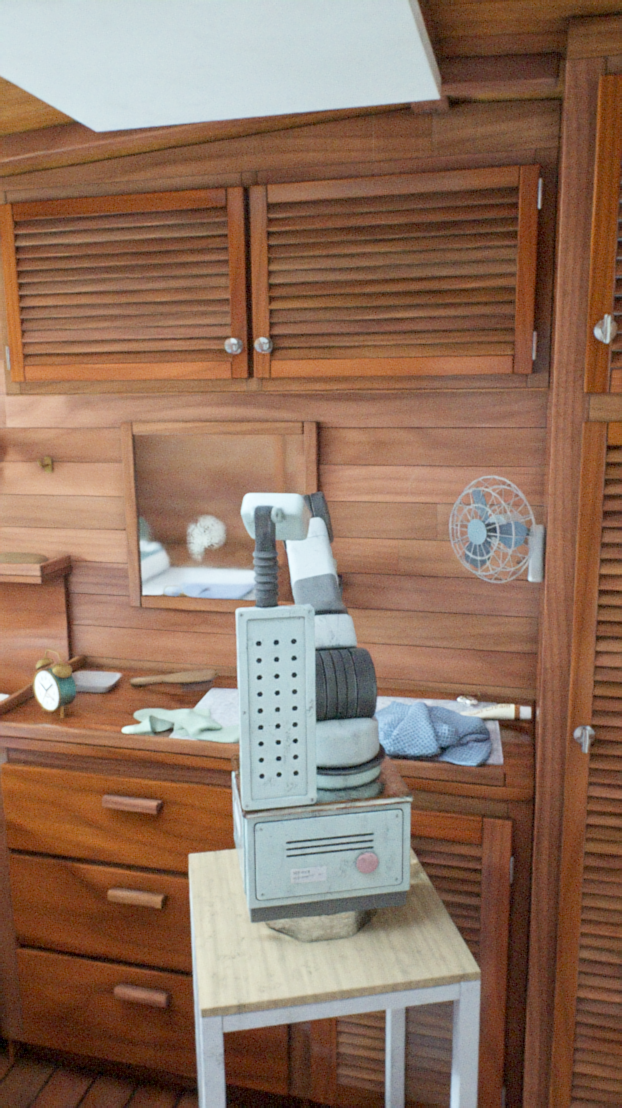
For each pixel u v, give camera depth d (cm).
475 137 160.4
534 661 202.0
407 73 124.6
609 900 142.9
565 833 141.9
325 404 203.1
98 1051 194.1
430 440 198.4
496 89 139.4
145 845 180.5
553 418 132.1
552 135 157.0
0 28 107.7
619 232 123.4
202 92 131.6
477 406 194.3
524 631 201.2
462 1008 125.5
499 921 163.4
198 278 177.7
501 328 165.0
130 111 140.0
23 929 193.0
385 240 167.1
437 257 164.5
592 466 130.0
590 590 133.5
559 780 142.6
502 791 158.1
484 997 167.2
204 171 174.3
